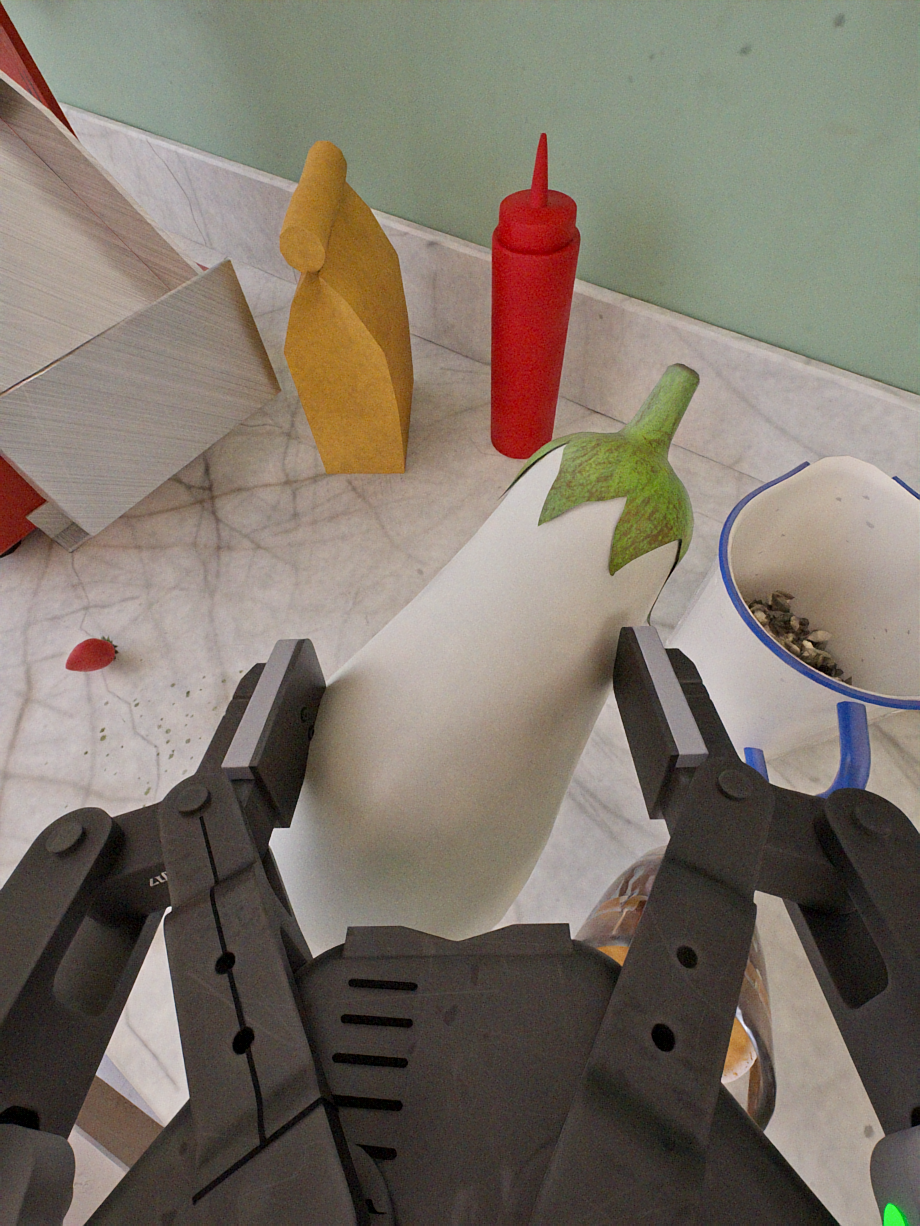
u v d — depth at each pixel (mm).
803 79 265
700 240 342
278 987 61
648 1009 58
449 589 128
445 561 396
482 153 381
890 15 236
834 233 301
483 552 129
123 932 90
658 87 299
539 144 280
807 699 222
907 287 300
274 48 414
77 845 81
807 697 220
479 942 70
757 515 260
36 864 80
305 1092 52
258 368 357
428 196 430
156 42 474
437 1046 61
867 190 281
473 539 139
